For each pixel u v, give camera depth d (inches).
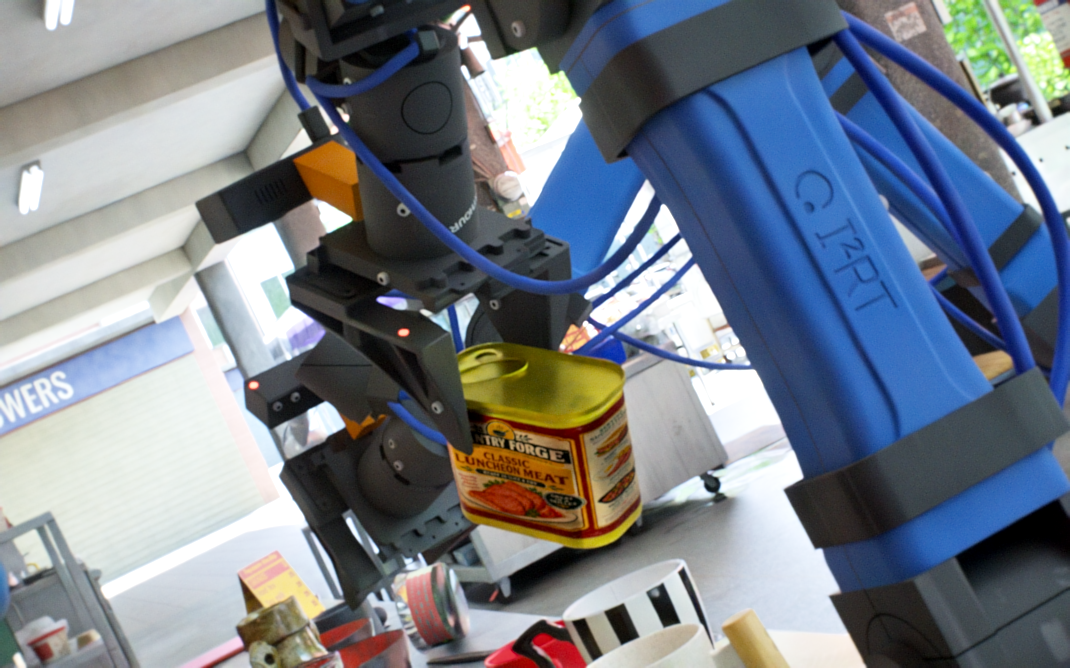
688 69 19.76
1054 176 273.61
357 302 32.88
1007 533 20.34
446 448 40.77
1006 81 292.21
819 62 40.39
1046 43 886.45
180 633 471.76
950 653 18.88
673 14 19.96
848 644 47.64
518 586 279.15
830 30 20.42
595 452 32.80
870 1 237.25
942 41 240.14
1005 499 19.53
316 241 569.57
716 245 20.59
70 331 862.26
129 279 723.87
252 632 66.66
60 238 544.59
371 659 59.12
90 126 379.31
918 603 19.05
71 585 212.76
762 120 19.91
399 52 30.75
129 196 553.33
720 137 19.82
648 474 274.67
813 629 167.21
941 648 19.02
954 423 19.51
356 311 32.99
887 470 19.20
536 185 657.38
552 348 34.67
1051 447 21.69
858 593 20.37
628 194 41.16
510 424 33.10
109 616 271.22
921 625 19.22
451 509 44.91
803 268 19.69
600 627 44.68
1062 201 273.46
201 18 374.99
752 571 207.07
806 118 20.13
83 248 546.44
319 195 34.61
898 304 19.78
